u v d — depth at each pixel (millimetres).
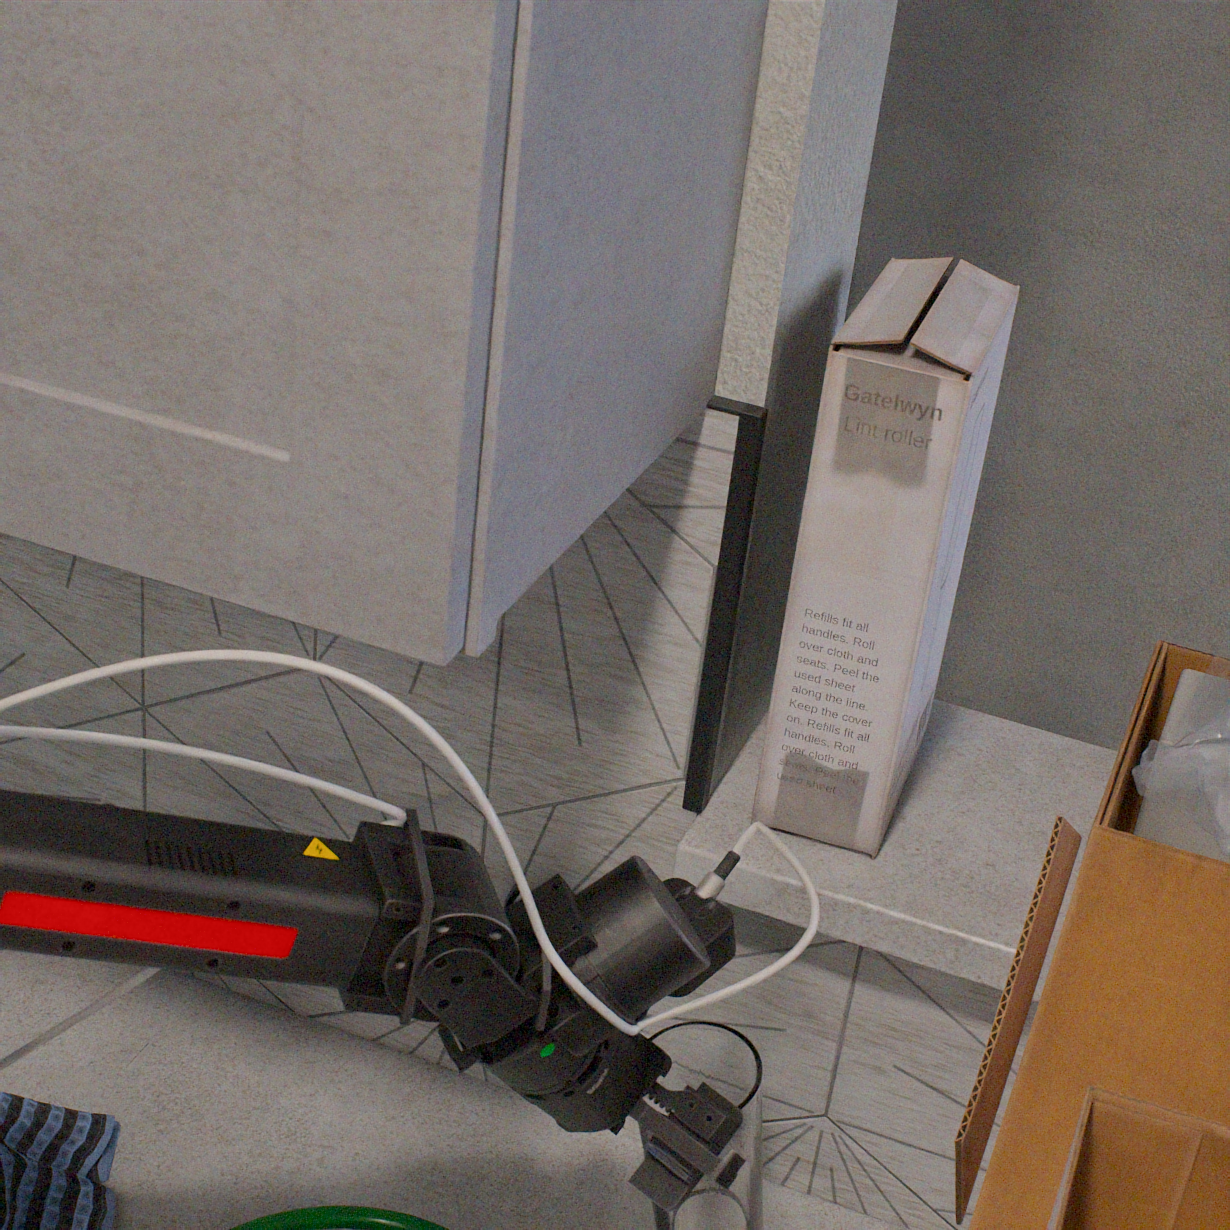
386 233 749
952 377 1048
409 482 792
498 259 763
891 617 1116
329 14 719
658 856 1233
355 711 1267
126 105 772
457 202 734
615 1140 1330
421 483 790
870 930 1159
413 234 745
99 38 763
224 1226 1228
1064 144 2274
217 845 867
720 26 939
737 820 1209
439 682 1235
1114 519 2442
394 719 1259
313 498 811
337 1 716
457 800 1269
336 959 881
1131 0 2183
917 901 1160
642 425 993
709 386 1087
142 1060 1342
